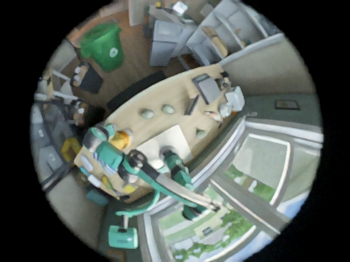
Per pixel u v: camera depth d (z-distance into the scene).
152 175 0.093
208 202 0.095
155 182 0.120
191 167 0.577
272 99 0.455
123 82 0.959
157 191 0.280
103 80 0.787
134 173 0.115
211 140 0.668
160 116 0.467
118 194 0.392
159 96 0.442
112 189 0.373
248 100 0.832
